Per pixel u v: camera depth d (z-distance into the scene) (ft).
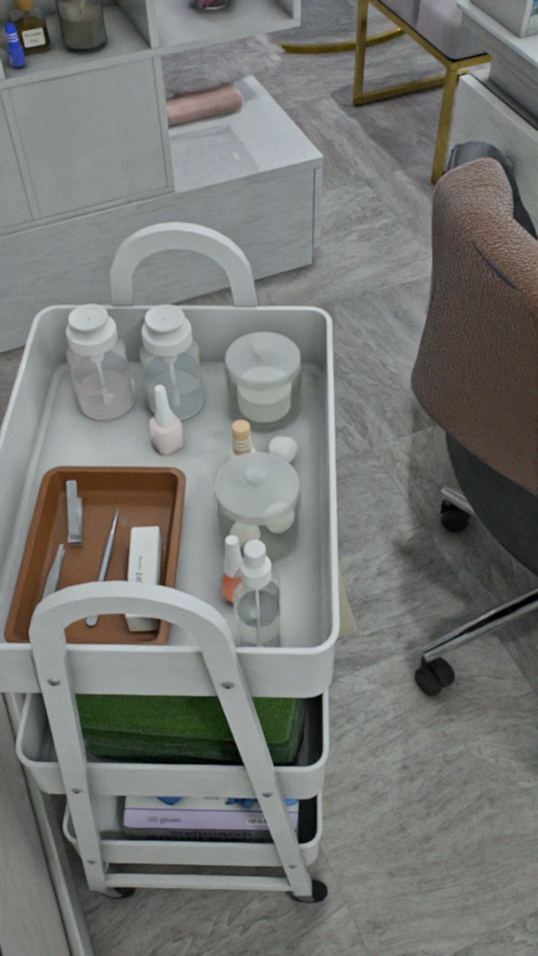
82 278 6.194
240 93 6.638
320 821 3.491
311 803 3.800
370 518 5.383
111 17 5.533
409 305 6.627
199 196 6.102
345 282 6.807
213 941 3.925
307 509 2.841
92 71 5.218
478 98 4.363
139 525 2.797
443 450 5.719
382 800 4.307
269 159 6.260
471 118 4.471
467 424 2.964
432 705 4.614
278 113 6.657
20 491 2.866
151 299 6.571
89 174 5.679
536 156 4.092
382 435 5.808
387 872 4.098
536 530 3.277
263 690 2.400
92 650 2.238
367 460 5.674
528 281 2.516
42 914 3.207
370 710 4.601
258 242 6.595
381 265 6.933
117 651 2.238
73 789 2.898
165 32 5.394
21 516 2.835
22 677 2.377
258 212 6.399
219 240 2.862
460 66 6.833
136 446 3.020
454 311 2.825
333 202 7.479
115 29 5.428
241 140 6.424
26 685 2.413
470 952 3.884
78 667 2.324
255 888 3.751
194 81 6.492
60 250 5.963
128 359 3.256
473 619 4.534
